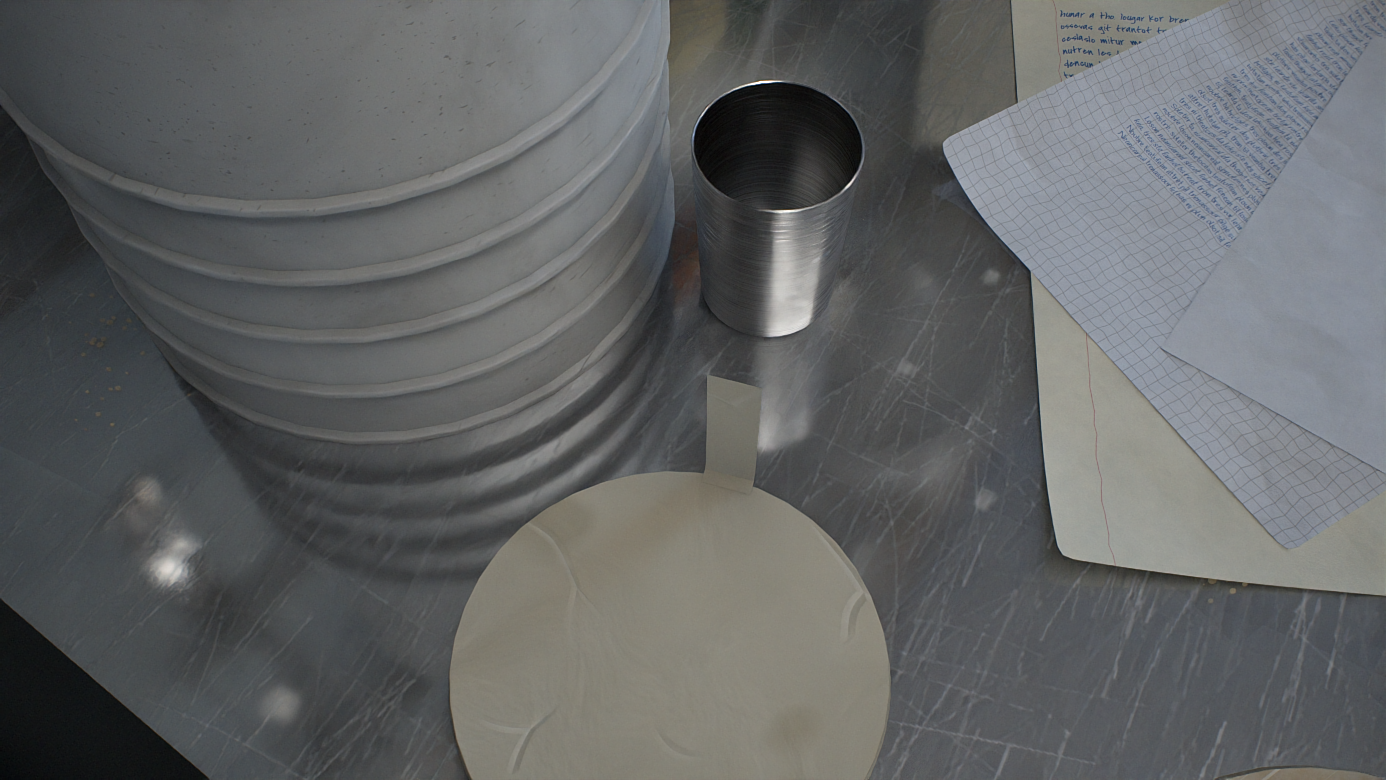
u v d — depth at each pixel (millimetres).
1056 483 474
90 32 330
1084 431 488
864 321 515
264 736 429
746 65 586
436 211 392
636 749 420
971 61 588
